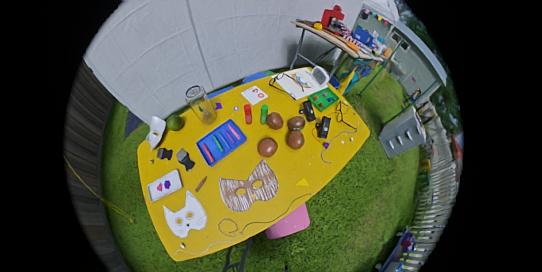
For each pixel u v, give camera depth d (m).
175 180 0.347
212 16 0.401
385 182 0.861
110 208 0.454
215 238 0.289
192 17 0.336
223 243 0.285
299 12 0.569
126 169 0.727
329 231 0.704
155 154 0.376
